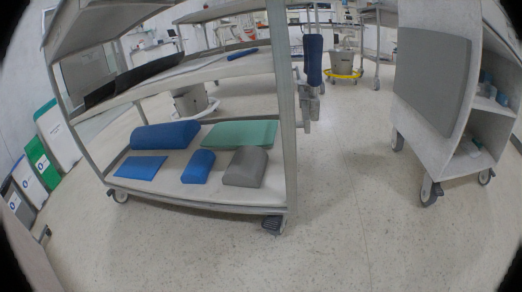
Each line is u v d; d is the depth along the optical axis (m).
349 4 4.727
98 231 0.492
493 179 0.307
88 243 0.420
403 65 0.481
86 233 0.464
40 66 0.515
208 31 4.926
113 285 0.298
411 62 0.424
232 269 0.417
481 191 0.323
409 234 0.380
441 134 0.323
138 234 0.513
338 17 5.183
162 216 0.594
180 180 0.524
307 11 1.455
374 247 0.393
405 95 0.510
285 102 0.245
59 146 0.851
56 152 0.807
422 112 0.415
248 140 0.629
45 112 0.631
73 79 0.398
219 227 0.547
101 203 0.648
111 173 0.598
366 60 2.913
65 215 0.527
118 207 0.630
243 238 0.505
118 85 0.306
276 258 0.436
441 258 0.251
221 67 0.238
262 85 1.844
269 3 0.165
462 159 0.373
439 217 0.371
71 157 1.016
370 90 1.431
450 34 0.189
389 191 0.546
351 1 4.594
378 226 0.447
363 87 1.510
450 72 0.242
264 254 0.452
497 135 0.250
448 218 0.346
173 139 0.668
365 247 0.403
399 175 0.593
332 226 0.493
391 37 2.891
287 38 0.191
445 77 0.268
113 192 0.598
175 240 0.503
